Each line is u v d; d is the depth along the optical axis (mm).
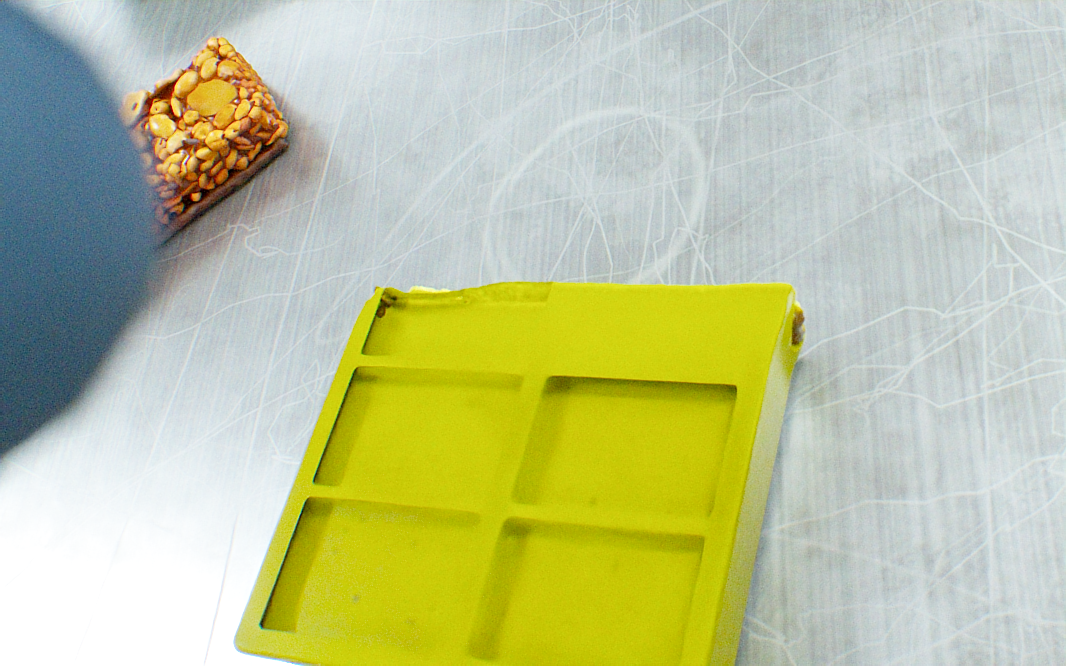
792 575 205
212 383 266
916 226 232
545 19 292
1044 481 200
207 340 273
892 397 216
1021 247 223
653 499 205
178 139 286
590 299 225
